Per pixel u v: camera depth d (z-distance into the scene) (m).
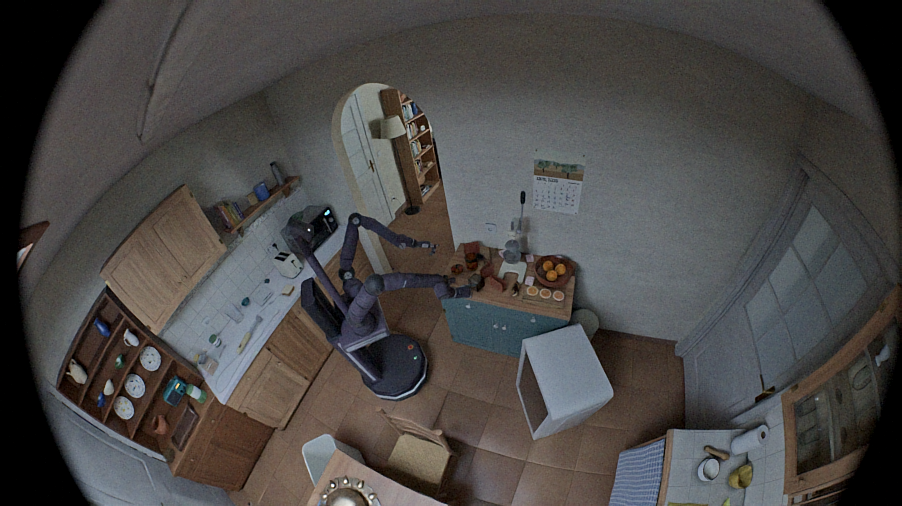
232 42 0.300
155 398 0.956
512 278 1.810
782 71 0.344
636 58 0.836
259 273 2.089
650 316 1.935
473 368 2.279
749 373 0.938
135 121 0.266
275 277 2.130
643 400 1.770
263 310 1.842
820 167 0.403
